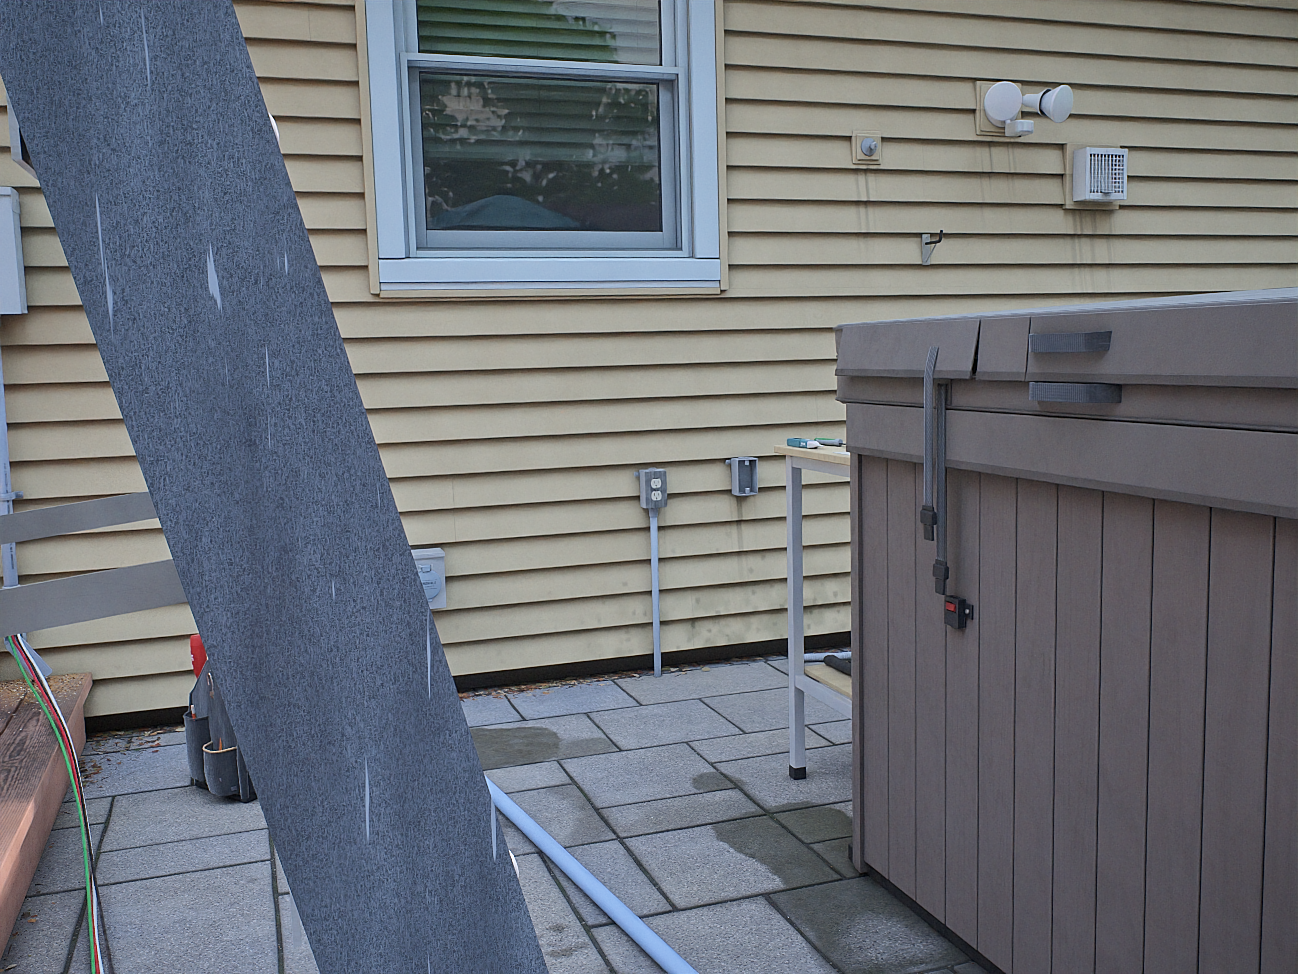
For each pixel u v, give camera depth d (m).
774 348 3.853
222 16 0.413
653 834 2.568
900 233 3.972
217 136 0.414
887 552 2.166
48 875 2.442
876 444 2.106
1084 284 4.214
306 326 0.426
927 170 3.966
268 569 0.425
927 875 2.102
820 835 2.540
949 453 1.890
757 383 3.845
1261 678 1.376
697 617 3.874
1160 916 1.557
